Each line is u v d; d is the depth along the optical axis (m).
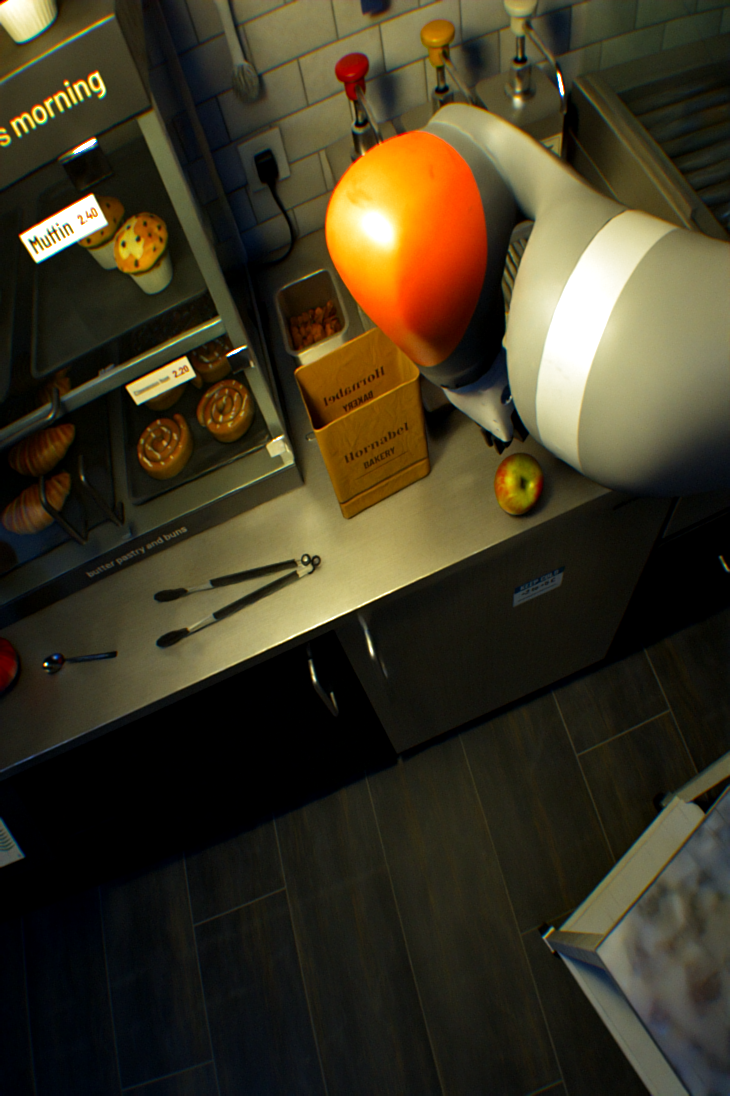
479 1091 1.410
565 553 1.029
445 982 1.515
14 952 1.725
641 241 0.313
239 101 0.918
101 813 1.217
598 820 1.590
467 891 1.586
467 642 1.186
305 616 0.896
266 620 0.905
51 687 0.930
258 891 1.679
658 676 1.696
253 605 0.918
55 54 0.450
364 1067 1.473
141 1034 1.586
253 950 1.624
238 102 0.978
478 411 0.641
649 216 0.334
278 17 0.899
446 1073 1.437
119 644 0.936
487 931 1.542
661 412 0.307
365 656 1.068
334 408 0.900
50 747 0.893
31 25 0.453
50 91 0.469
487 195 0.431
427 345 0.487
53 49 0.447
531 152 0.409
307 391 0.855
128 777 1.119
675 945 0.761
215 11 0.862
